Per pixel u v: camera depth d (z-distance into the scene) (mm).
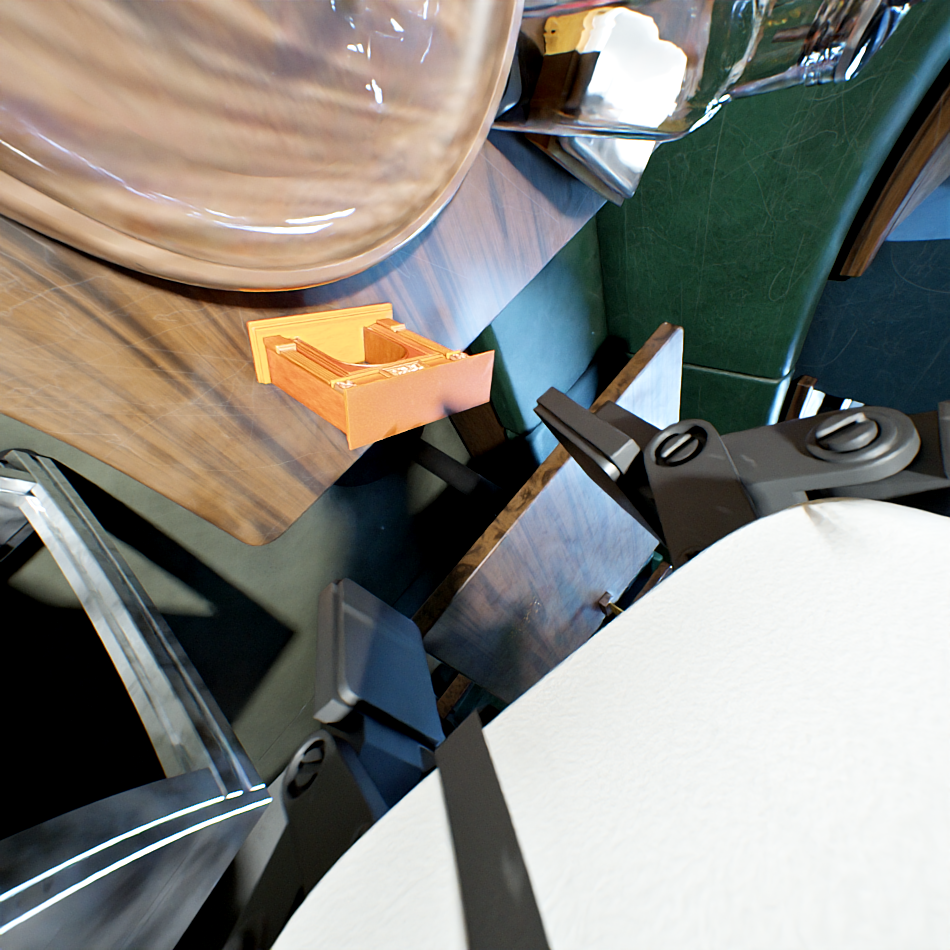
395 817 63
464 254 392
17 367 241
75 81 188
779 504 78
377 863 61
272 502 366
